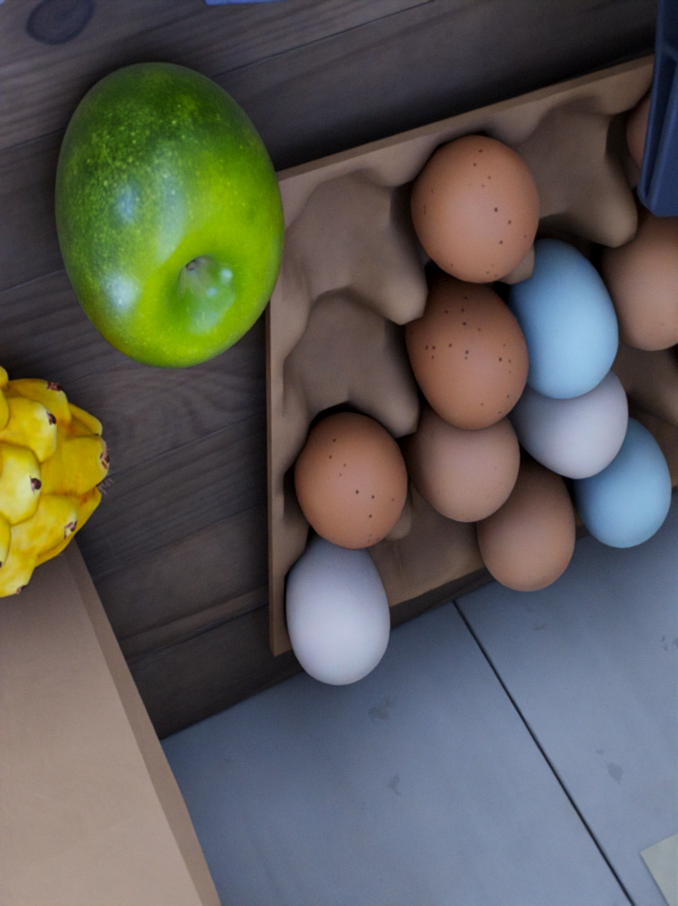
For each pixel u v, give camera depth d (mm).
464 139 556
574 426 630
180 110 472
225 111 482
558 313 598
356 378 615
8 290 532
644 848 662
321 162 540
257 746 699
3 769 533
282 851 666
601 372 608
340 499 590
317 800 681
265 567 669
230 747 699
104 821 516
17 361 550
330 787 684
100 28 495
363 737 700
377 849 665
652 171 482
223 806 680
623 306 614
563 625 736
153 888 500
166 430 600
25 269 531
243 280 488
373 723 705
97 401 577
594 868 657
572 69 597
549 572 665
